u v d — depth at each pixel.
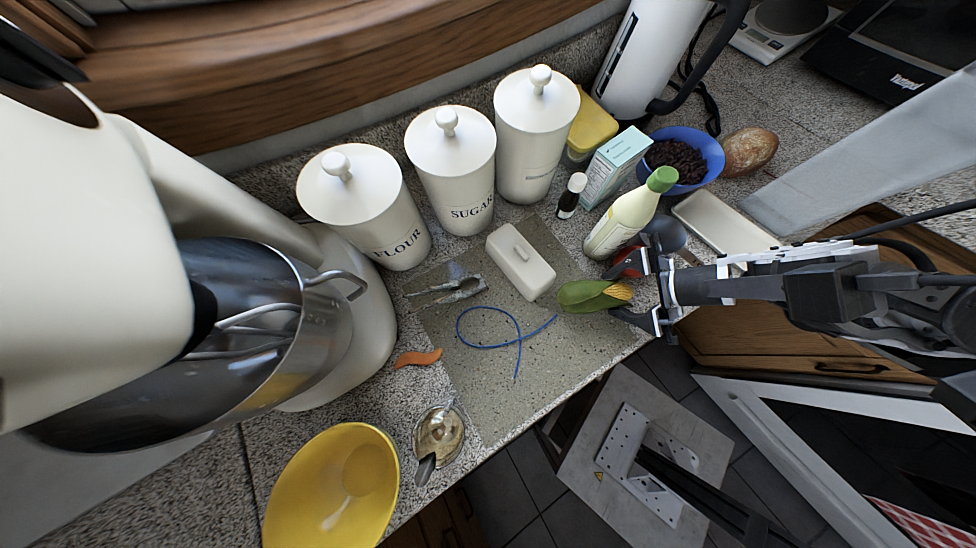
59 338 0.132
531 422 0.370
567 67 0.539
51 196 0.155
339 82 0.358
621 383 0.802
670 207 0.499
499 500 1.085
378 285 0.407
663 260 0.331
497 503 1.082
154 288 0.167
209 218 0.272
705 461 0.739
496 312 0.424
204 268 0.285
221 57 0.283
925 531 0.733
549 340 0.409
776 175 0.522
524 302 0.430
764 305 0.803
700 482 0.542
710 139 0.467
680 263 0.459
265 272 0.320
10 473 0.352
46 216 0.148
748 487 1.122
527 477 1.112
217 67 0.284
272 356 0.343
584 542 1.048
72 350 0.136
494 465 1.125
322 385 0.352
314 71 0.338
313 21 0.307
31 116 0.175
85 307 0.140
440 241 0.470
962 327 0.213
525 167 0.399
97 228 0.161
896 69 0.534
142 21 0.293
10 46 0.178
